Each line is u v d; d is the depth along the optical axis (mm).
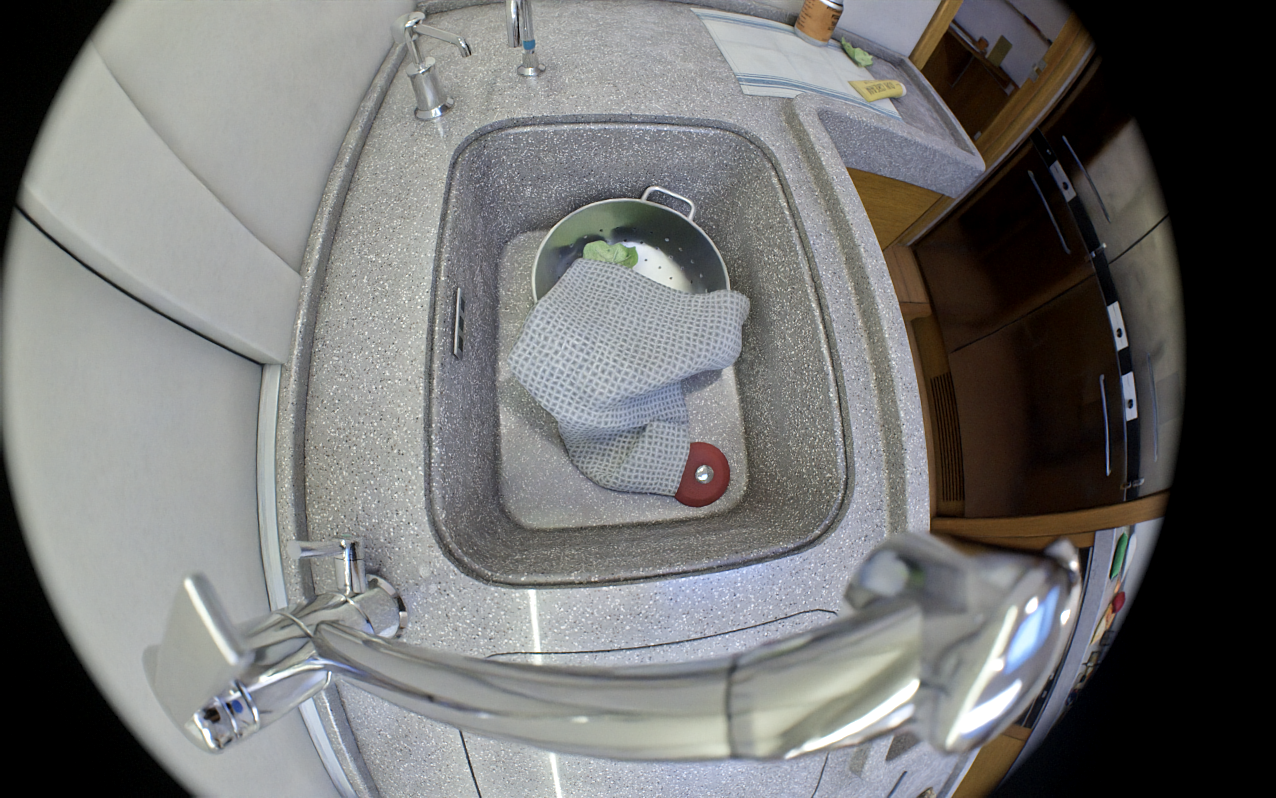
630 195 488
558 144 397
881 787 143
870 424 282
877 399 285
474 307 408
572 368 384
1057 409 535
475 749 196
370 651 110
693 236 461
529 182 453
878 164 435
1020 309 699
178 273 137
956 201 917
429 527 254
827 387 306
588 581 258
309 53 227
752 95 391
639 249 518
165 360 144
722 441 477
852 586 72
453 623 233
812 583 245
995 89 947
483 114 364
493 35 420
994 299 817
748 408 469
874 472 270
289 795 78
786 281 367
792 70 421
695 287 495
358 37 303
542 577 258
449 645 227
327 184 312
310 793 101
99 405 82
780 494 373
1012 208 656
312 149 280
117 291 98
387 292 303
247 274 207
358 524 250
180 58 84
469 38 419
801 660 52
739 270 476
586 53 403
